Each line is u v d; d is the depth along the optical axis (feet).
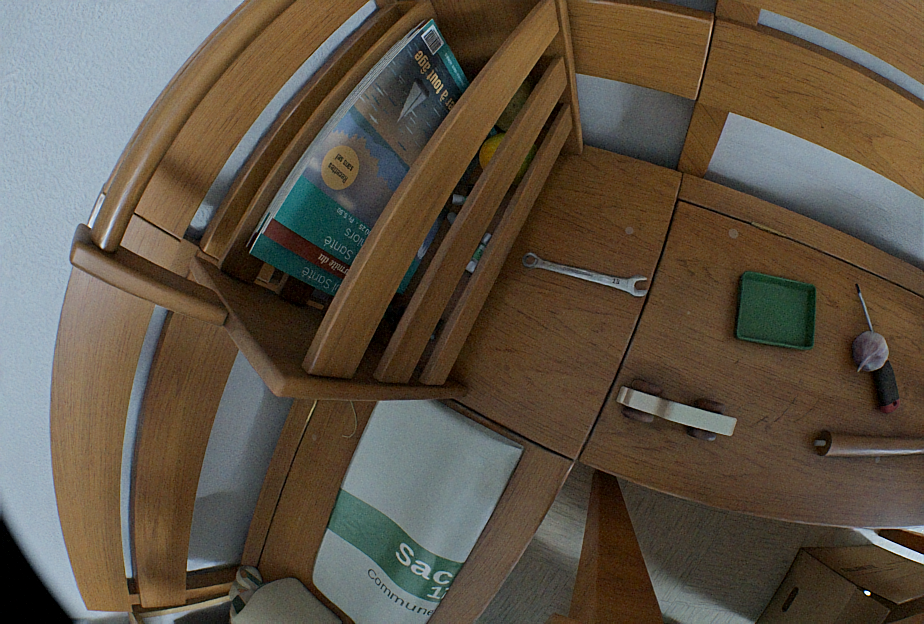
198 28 0.682
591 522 1.234
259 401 1.373
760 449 0.967
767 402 1.044
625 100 1.549
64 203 0.372
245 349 0.503
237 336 0.520
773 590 1.260
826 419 0.923
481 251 1.368
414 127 1.215
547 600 1.743
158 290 0.379
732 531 1.721
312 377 0.547
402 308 1.330
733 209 1.430
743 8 0.761
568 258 1.501
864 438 0.759
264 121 1.108
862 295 1.085
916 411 0.731
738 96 1.014
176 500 0.668
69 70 0.269
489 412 1.276
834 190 1.250
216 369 0.975
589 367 1.283
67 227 0.394
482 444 1.137
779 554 1.451
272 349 0.539
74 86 0.310
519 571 1.926
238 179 0.976
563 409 1.229
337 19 1.071
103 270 0.262
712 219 1.434
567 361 1.311
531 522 1.037
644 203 1.539
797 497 0.812
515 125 1.048
